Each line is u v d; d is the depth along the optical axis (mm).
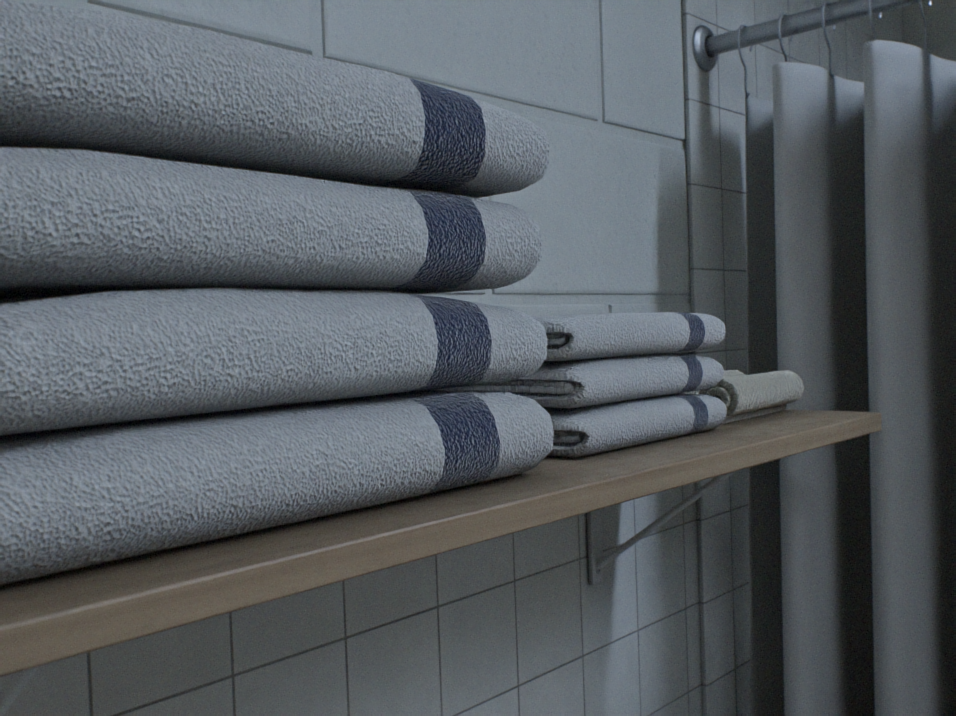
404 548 449
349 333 466
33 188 356
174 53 399
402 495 504
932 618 1033
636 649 1121
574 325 659
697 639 1224
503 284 580
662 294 1175
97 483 371
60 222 364
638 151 1132
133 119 394
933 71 1054
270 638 744
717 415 788
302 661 766
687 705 1205
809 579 1077
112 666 649
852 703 1160
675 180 1194
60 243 366
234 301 426
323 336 453
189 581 367
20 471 356
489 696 931
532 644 980
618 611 1094
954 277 1089
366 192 487
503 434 549
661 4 1172
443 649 884
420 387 529
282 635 752
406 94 491
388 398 535
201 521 406
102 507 370
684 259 1208
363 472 470
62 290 434
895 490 1001
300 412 470
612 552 1033
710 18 1244
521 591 967
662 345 733
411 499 526
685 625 1203
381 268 492
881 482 1003
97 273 388
